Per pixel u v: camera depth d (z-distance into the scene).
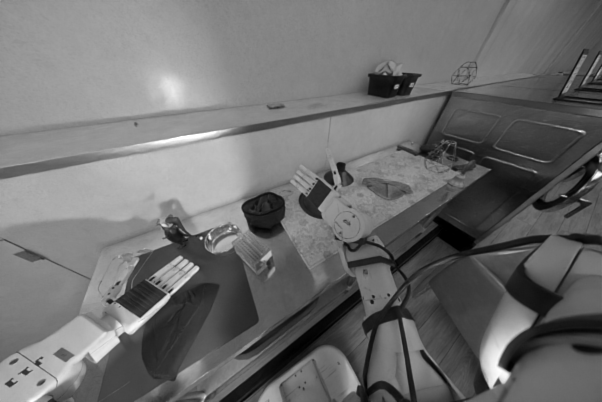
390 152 1.302
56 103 0.607
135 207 0.635
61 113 0.625
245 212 0.693
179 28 0.658
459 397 0.236
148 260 0.609
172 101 0.768
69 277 0.653
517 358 0.084
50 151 0.488
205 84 0.796
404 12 1.127
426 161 1.188
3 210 0.464
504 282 0.823
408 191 0.895
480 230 1.515
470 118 1.319
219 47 0.748
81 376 0.285
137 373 0.392
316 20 0.885
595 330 0.066
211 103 0.850
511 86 1.560
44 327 0.714
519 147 1.160
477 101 1.255
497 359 0.136
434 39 1.414
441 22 1.348
